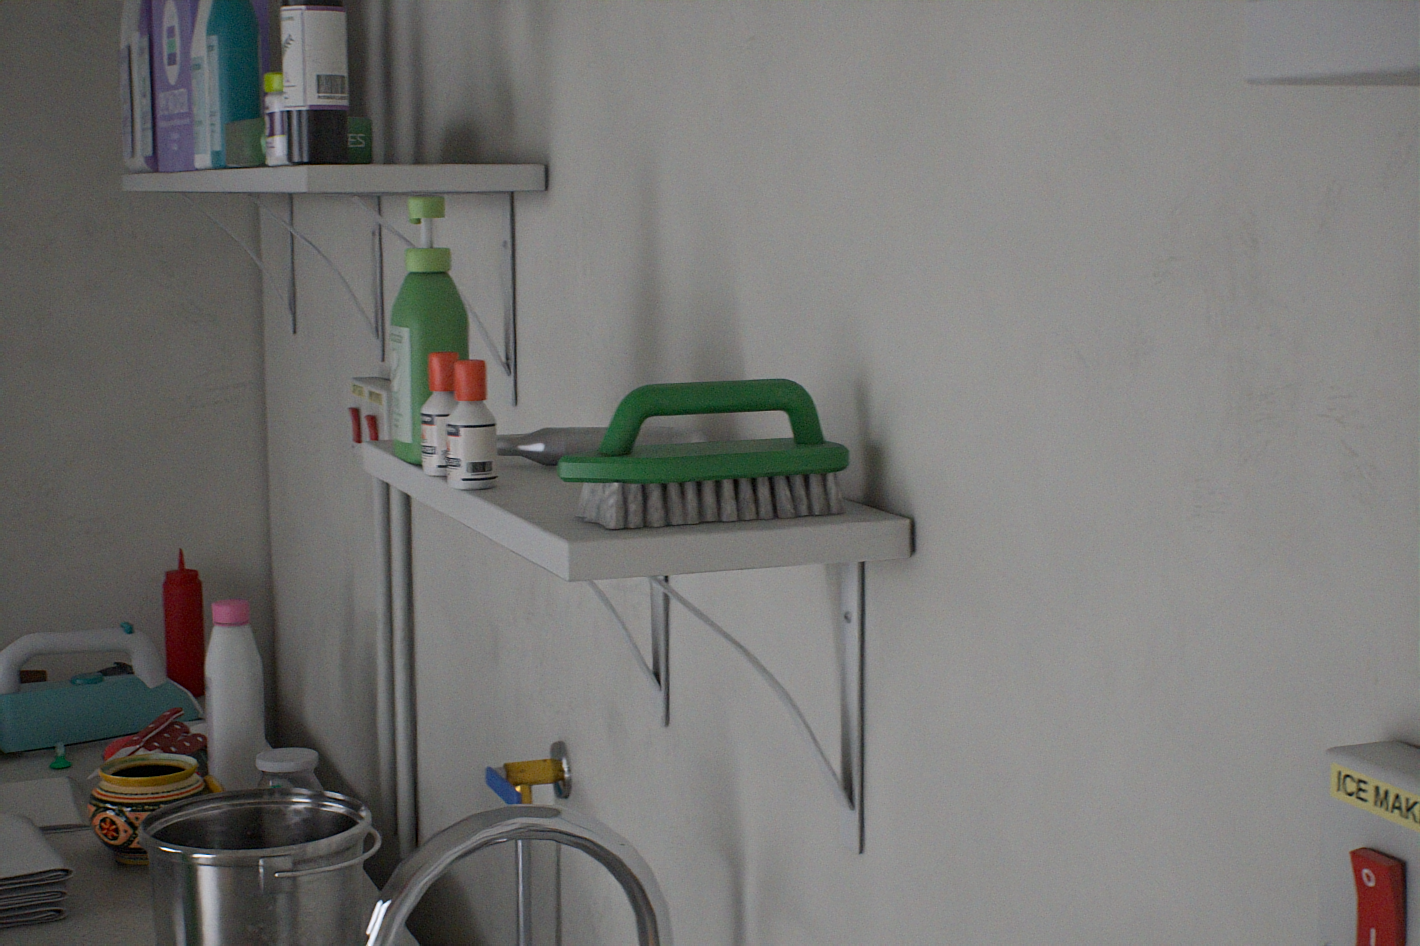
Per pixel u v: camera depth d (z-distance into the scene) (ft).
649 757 5.541
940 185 3.891
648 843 5.585
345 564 8.979
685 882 5.340
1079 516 3.505
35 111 10.036
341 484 8.967
